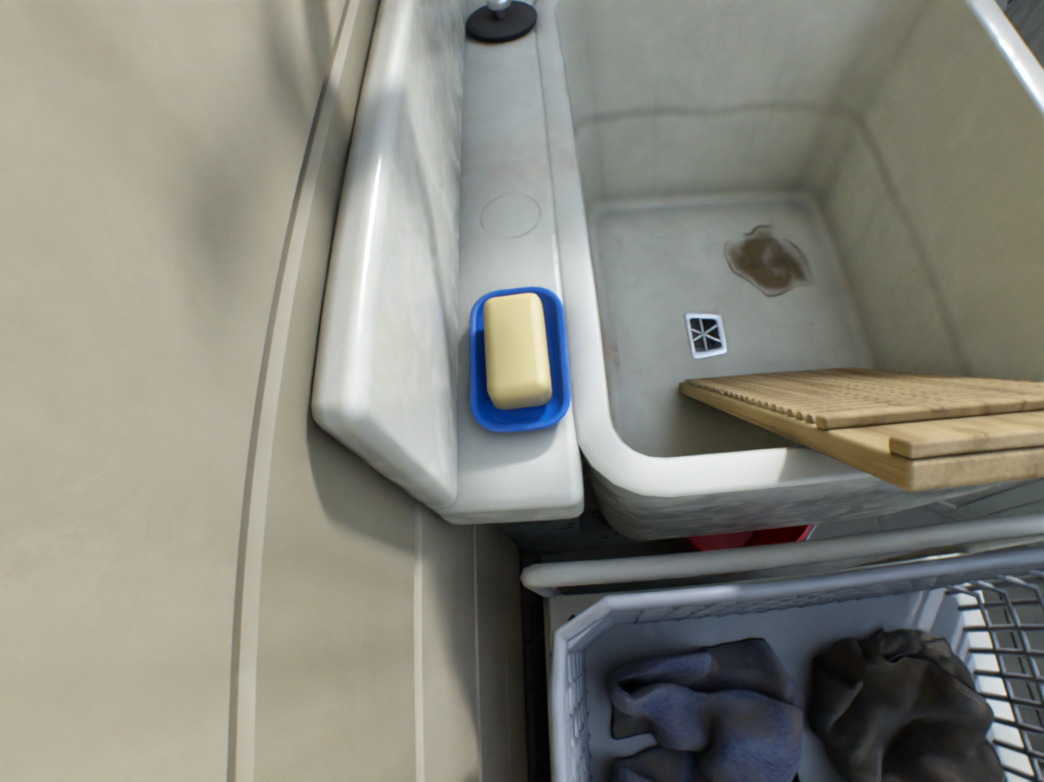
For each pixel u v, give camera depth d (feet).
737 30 1.611
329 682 0.558
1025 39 2.035
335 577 0.610
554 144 1.256
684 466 0.945
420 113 0.866
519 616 2.220
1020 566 0.938
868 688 1.303
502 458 0.994
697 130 2.005
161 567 0.336
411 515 0.922
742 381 1.670
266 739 0.425
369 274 0.616
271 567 0.478
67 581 0.260
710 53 1.695
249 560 0.457
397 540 0.838
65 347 0.271
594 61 1.741
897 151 1.639
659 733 1.393
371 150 0.685
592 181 2.249
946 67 1.381
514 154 1.259
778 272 2.167
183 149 0.378
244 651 0.428
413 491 0.829
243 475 0.450
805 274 2.148
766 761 1.200
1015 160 1.201
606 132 2.027
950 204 1.432
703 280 2.196
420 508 0.979
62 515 0.262
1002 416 0.762
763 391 1.326
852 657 1.274
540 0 1.509
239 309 0.459
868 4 1.509
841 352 2.007
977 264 1.356
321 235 0.637
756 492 0.959
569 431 0.998
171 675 0.329
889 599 1.482
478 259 1.157
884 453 0.638
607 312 2.194
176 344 0.372
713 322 2.141
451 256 1.058
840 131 1.929
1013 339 1.256
